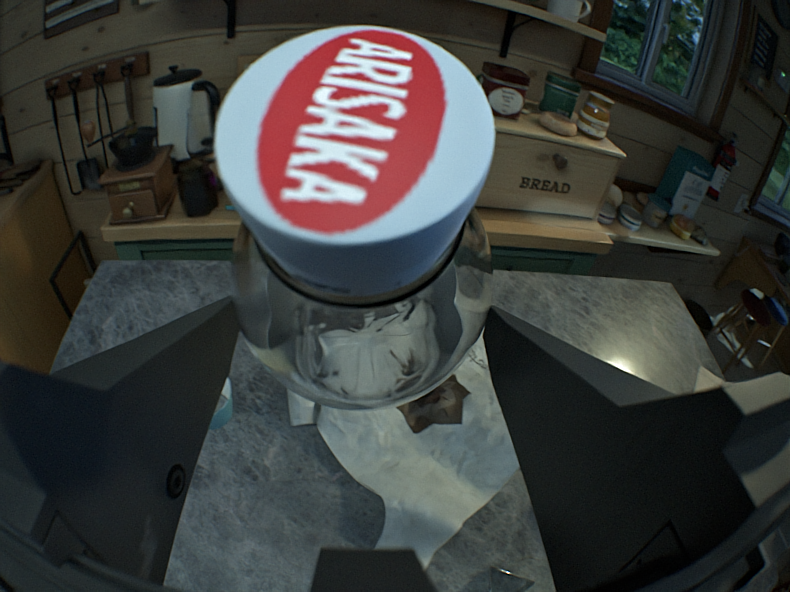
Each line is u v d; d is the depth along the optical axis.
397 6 0.798
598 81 0.924
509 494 0.435
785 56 0.673
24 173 0.804
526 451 0.084
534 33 0.858
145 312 0.554
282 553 0.356
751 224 1.430
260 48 0.838
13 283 0.764
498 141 0.695
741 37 0.698
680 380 0.589
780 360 1.873
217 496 0.388
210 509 0.375
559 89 0.750
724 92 0.902
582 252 0.843
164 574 0.058
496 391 0.099
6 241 0.713
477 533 0.397
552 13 0.716
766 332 2.028
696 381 0.588
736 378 1.755
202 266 0.641
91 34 0.656
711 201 1.316
